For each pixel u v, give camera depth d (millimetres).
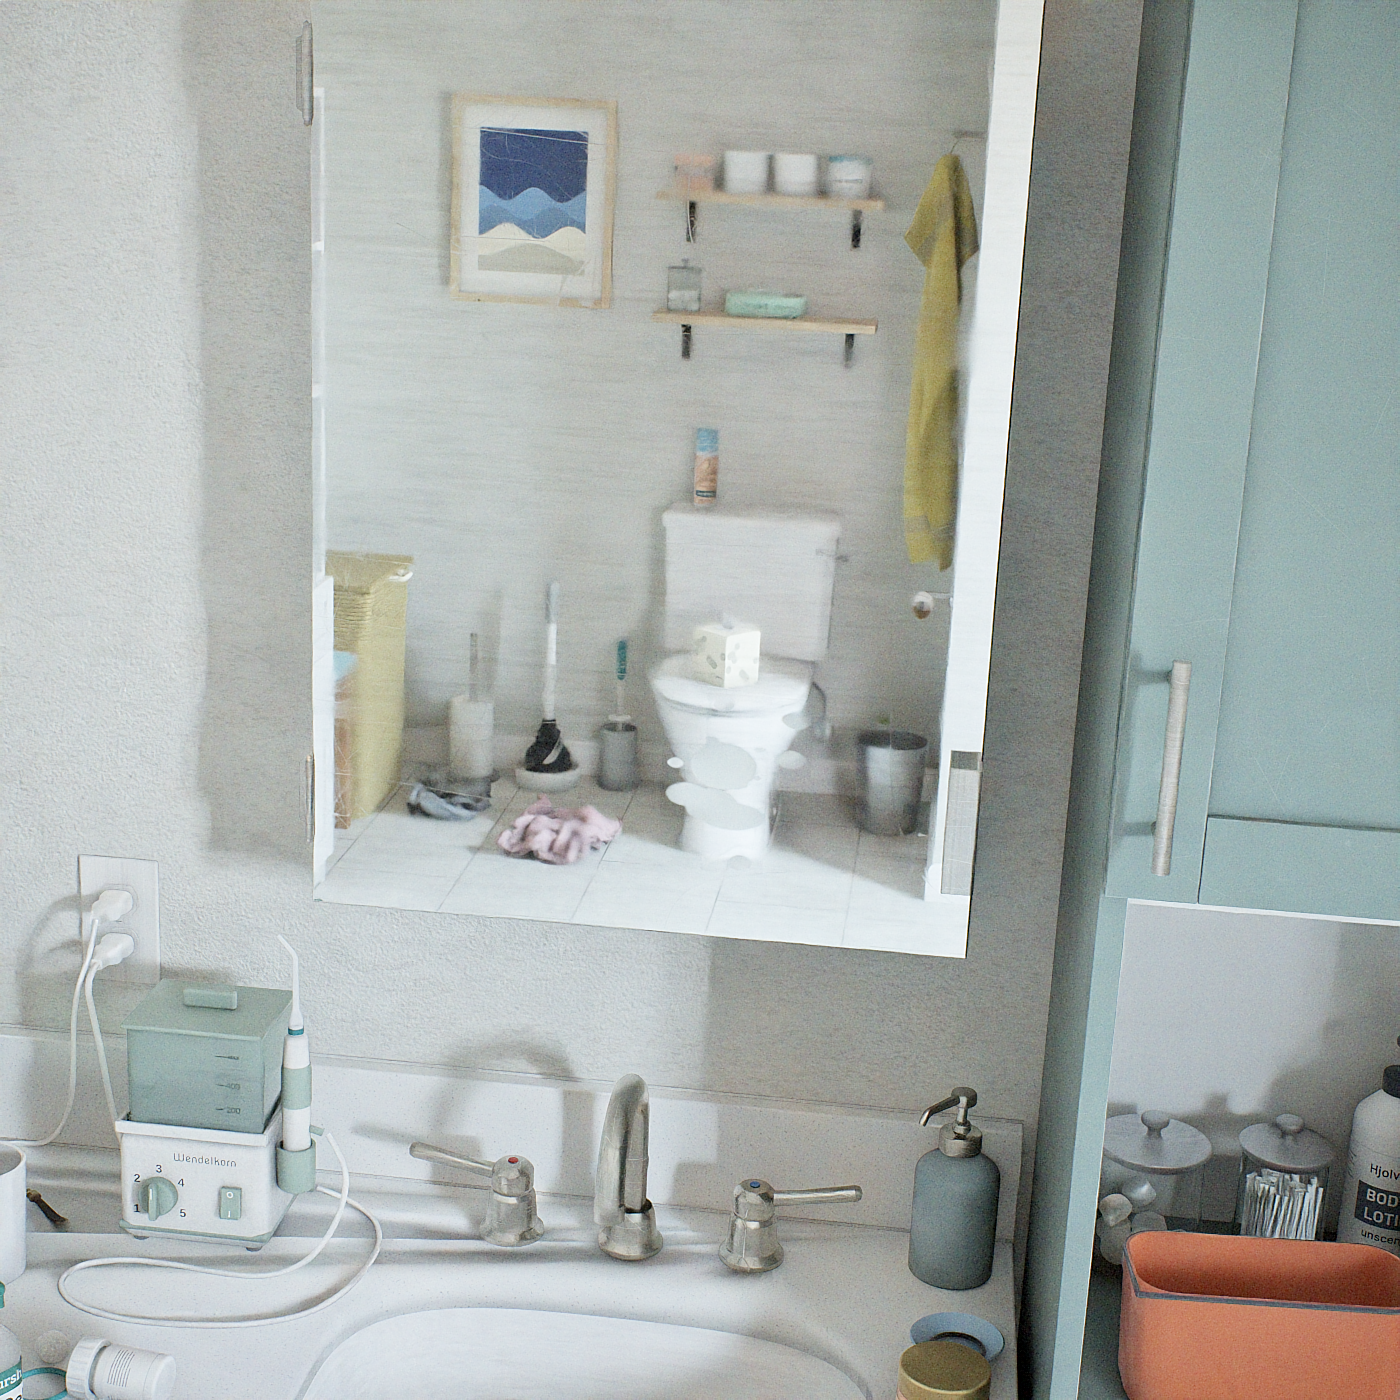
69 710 1823
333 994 1861
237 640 1788
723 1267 1758
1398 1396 1517
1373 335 1250
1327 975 1734
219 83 1672
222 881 1847
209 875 1847
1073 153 1607
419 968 1845
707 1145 1831
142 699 1813
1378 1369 1499
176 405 1743
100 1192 1831
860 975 1796
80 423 1757
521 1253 1765
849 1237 1814
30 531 1786
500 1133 1852
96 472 1766
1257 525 1286
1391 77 1213
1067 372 1649
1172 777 1284
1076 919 1548
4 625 1811
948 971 1786
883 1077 1817
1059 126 1603
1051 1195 1589
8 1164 1710
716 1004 1819
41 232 1720
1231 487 1275
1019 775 1735
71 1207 1805
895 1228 1827
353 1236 1780
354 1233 1785
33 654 1814
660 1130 1833
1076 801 1639
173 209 1702
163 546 1775
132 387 1744
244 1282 1705
